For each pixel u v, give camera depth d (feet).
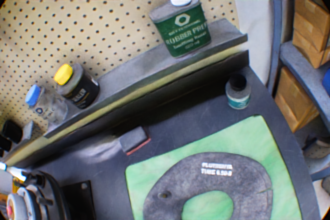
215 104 1.652
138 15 1.069
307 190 0.905
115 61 1.345
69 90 1.074
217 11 1.151
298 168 1.042
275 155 1.181
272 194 1.010
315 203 0.798
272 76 1.903
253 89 1.558
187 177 1.340
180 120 1.718
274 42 1.469
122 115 1.895
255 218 0.956
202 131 1.576
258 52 1.725
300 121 1.765
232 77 1.365
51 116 1.254
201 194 1.287
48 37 0.964
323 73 1.136
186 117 1.708
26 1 0.654
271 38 1.569
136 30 1.166
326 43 0.888
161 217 1.237
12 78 1.076
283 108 2.133
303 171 1.005
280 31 1.244
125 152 1.721
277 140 1.245
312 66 1.228
